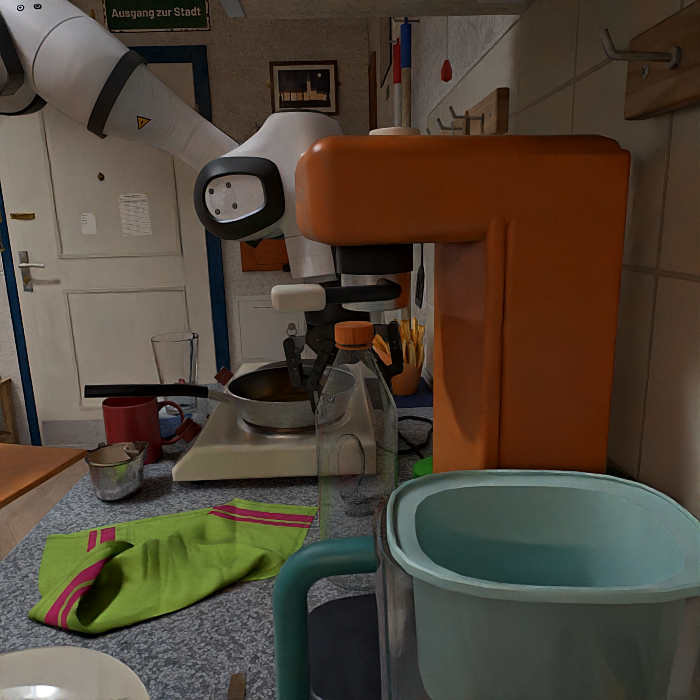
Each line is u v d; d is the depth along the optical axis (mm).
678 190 345
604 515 304
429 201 338
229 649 491
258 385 937
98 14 2696
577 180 351
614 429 434
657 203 367
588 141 351
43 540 670
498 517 317
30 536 679
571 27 486
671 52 317
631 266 402
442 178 336
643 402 392
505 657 237
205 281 2979
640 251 389
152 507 741
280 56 2761
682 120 339
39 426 3127
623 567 299
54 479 2851
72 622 507
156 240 2925
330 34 2746
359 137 331
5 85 650
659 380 372
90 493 784
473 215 344
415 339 1196
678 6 339
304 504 738
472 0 563
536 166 344
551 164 346
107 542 592
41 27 612
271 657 481
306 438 796
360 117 2834
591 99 454
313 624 487
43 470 911
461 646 243
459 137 340
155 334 3033
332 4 564
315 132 585
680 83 314
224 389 1092
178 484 804
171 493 778
